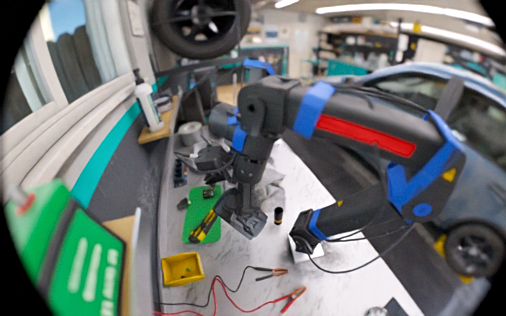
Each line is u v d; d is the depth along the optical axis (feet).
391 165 0.713
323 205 1.781
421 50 12.355
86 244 0.246
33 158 0.344
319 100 0.531
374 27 11.058
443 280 2.238
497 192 1.407
